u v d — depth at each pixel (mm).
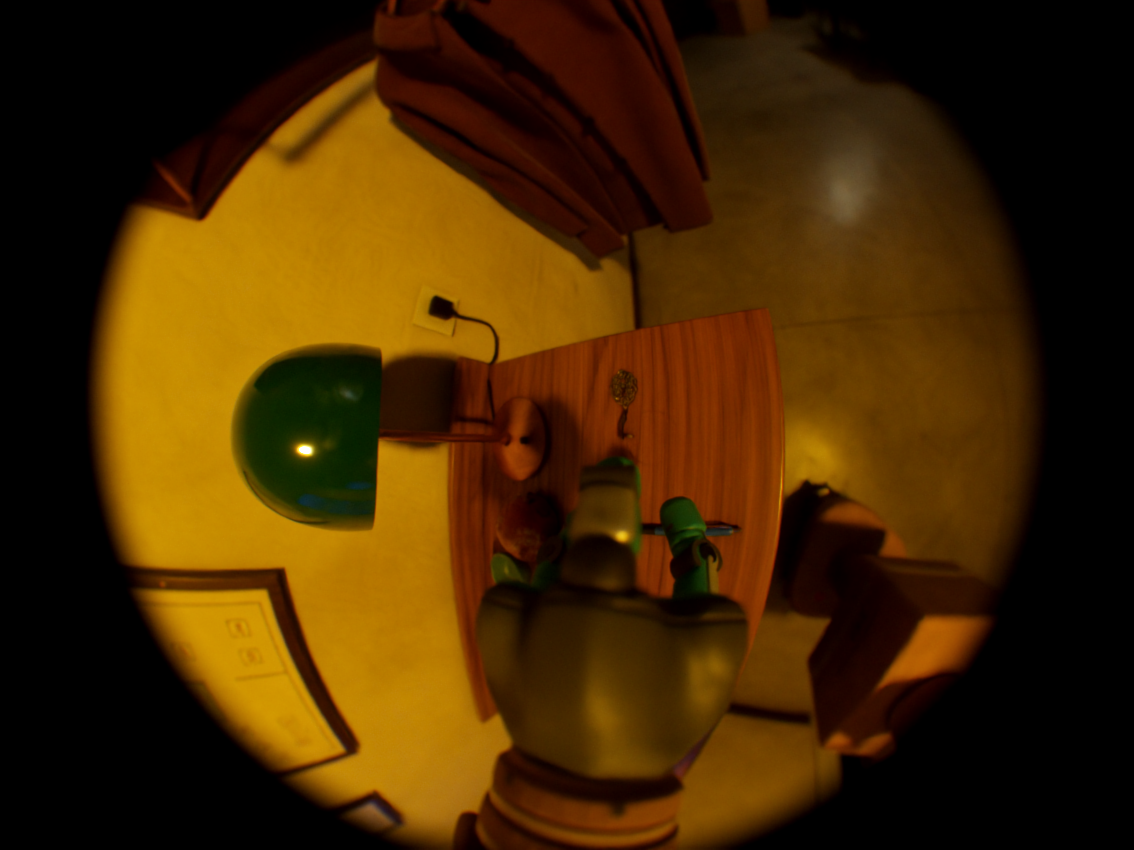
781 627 602
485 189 489
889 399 524
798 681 423
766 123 818
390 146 275
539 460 335
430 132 276
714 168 1089
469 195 451
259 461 67
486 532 408
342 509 99
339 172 214
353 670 165
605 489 83
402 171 310
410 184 331
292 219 176
